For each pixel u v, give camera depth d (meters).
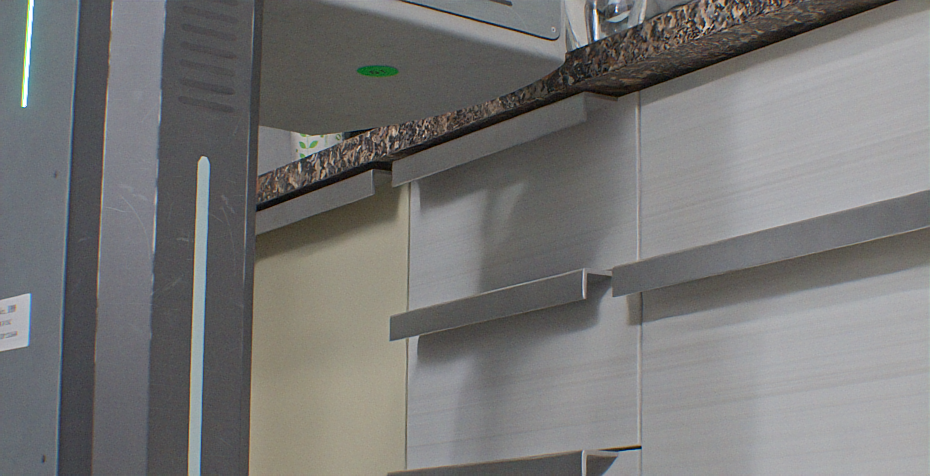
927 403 1.277
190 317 1.166
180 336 1.160
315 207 1.957
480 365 1.737
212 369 1.171
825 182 1.386
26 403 1.198
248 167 1.209
